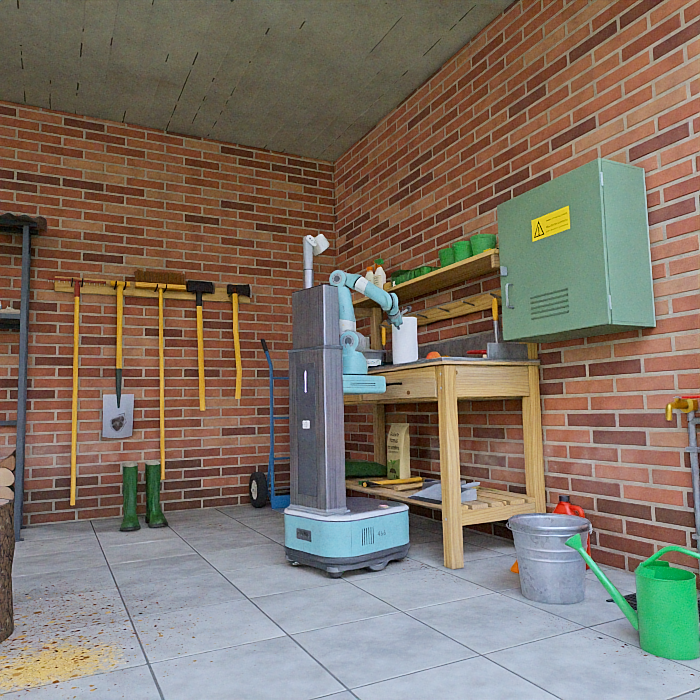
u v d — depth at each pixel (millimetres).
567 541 1794
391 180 4033
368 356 3640
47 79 3596
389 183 4056
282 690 1427
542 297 2419
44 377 3772
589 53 2562
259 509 4078
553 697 1362
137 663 1601
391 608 1994
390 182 4044
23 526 3624
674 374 2180
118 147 4113
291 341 4556
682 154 2168
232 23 3117
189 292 4211
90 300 3936
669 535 2180
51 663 1611
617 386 2393
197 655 1645
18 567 2657
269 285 4520
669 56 2224
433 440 3526
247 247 4470
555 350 2695
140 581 2388
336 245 4790
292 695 1401
